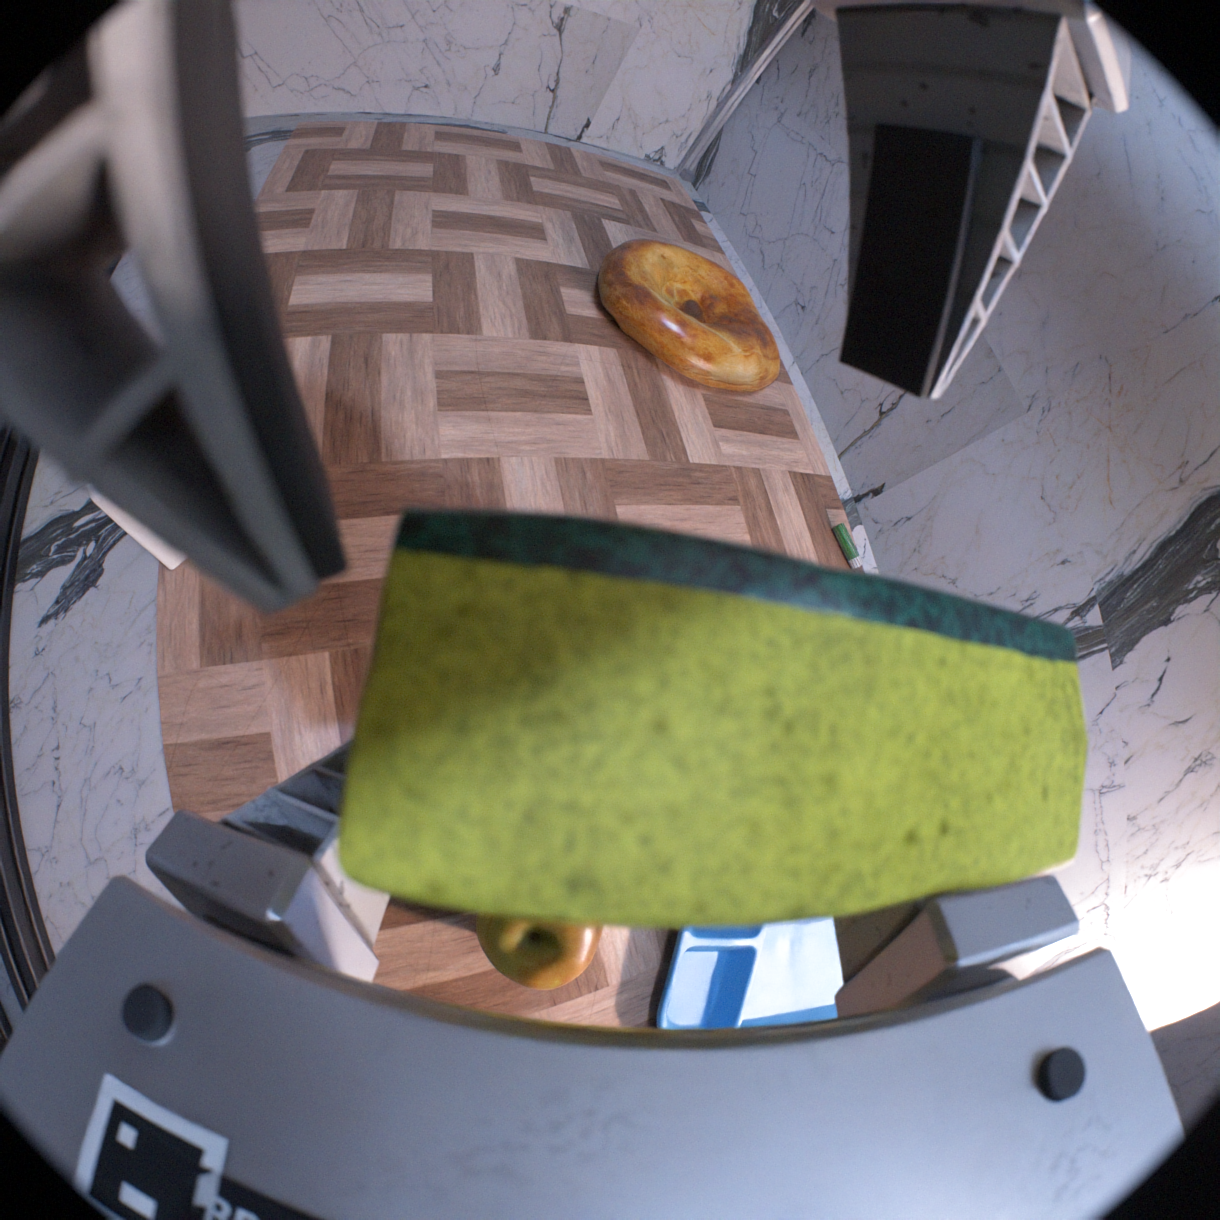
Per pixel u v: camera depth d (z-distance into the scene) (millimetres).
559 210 451
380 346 317
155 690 204
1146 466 209
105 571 200
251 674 233
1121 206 143
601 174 518
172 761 198
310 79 303
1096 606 269
